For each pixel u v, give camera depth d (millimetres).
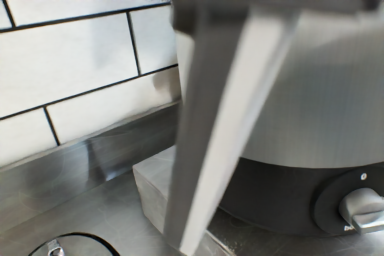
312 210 211
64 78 389
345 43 156
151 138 495
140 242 350
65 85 392
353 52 158
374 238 227
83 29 385
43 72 370
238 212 249
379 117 178
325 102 173
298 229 228
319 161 194
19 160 385
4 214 379
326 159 193
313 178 202
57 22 364
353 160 192
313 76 168
